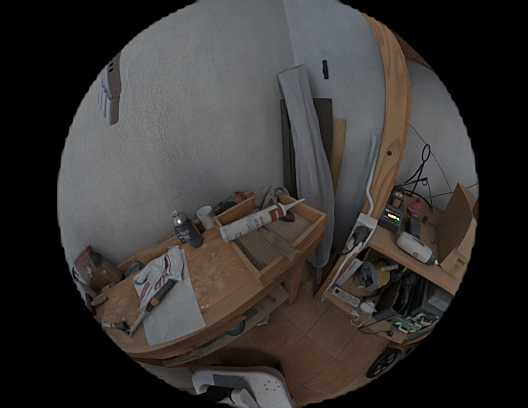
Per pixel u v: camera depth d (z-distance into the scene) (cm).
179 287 29.5
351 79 42.8
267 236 35.1
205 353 33.3
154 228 47.1
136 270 36.7
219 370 26.8
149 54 15.9
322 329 62.5
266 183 84.7
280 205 41.2
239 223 35.3
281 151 82.1
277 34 40.0
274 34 39.3
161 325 18.3
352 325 58.0
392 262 66.8
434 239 21.3
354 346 43.1
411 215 28.5
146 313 19.1
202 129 47.0
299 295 89.5
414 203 31.5
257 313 54.3
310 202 69.6
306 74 50.7
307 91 53.8
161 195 45.5
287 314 77.7
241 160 66.0
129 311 17.9
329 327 62.4
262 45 41.1
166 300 25.3
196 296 27.6
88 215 21.4
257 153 71.0
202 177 55.5
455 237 10.2
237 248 33.2
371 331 47.6
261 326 71.6
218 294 28.4
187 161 48.5
